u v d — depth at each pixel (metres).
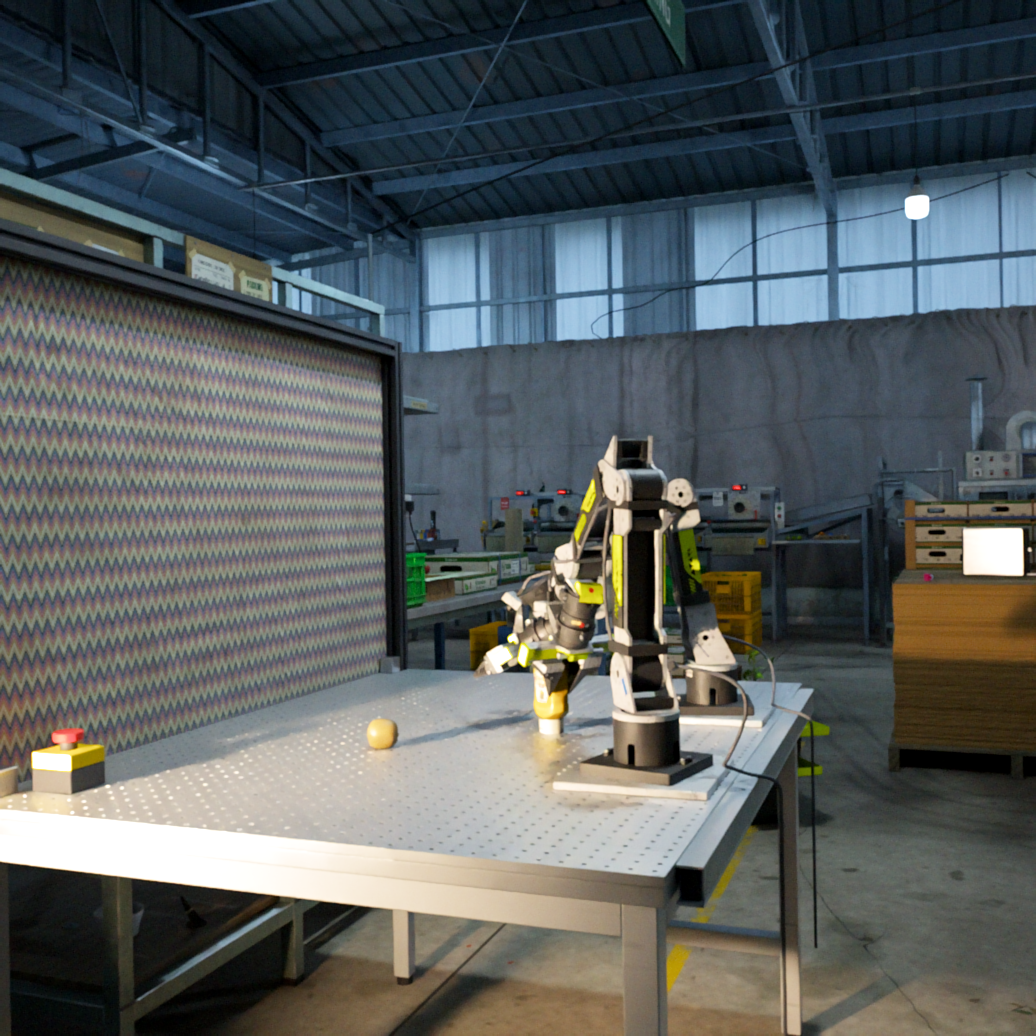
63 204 2.874
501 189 11.175
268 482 2.187
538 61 8.711
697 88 9.019
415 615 3.159
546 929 2.964
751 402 10.638
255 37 8.849
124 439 1.797
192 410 1.964
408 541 11.953
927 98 9.197
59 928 2.446
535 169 10.525
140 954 2.291
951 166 10.180
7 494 1.566
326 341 2.384
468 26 8.578
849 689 6.762
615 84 9.234
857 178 10.498
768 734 1.835
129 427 1.809
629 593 1.577
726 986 2.590
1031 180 9.949
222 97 8.963
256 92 9.266
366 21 8.610
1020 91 9.027
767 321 10.791
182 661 1.926
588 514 1.661
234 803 1.445
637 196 11.172
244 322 2.119
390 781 1.547
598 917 1.161
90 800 1.473
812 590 10.547
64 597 1.666
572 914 1.171
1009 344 9.810
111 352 1.772
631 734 1.506
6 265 1.572
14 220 2.769
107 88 7.783
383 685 2.420
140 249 3.209
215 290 1.969
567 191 11.150
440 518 11.796
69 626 1.675
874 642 9.069
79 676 1.693
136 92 8.067
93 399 1.731
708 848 1.225
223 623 2.040
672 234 11.121
